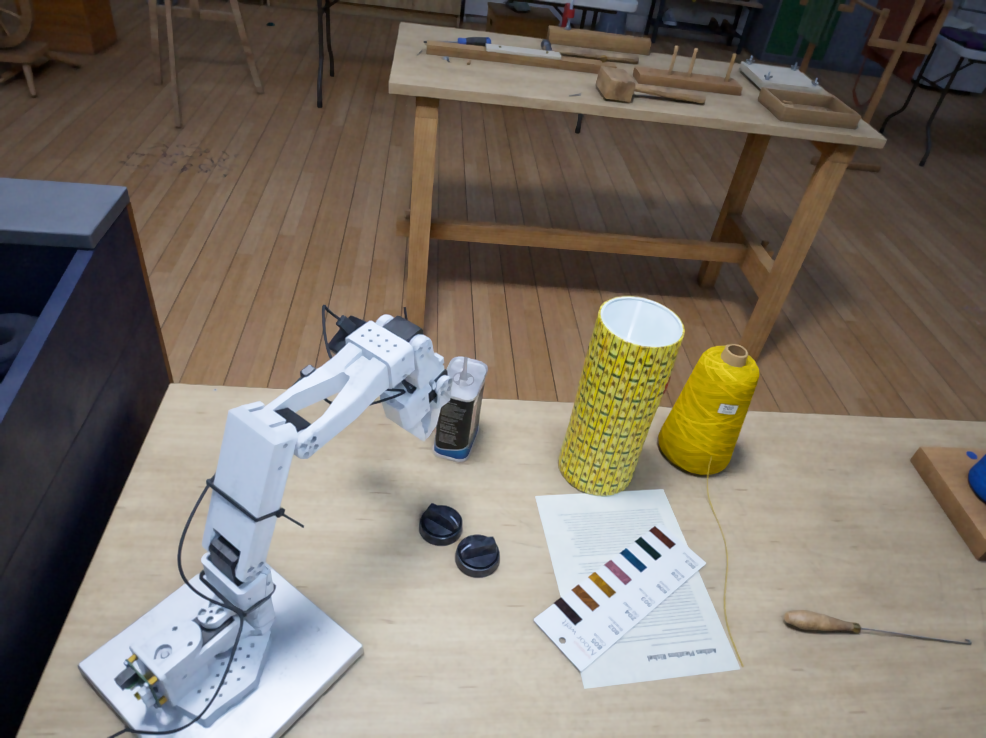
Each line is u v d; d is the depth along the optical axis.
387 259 2.680
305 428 0.534
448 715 0.619
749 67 2.181
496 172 3.429
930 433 1.021
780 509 0.865
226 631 0.573
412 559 0.740
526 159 3.603
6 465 0.580
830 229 3.444
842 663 0.709
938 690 0.698
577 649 0.681
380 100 3.991
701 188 3.617
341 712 0.608
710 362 0.817
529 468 0.863
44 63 3.805
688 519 0.833
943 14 3.599
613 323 0.779
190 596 0.656
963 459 0.939
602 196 3.377
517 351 2.342
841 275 3.080
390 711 0.615
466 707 0.627
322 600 0.689
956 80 5.966
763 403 2.301
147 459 0.794
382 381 0.577
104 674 0.589
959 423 1.049
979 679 0.714
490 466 0.857
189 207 2.790
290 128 3.522
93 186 0.785
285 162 3.214
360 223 2.866
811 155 4.254
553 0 3.430
